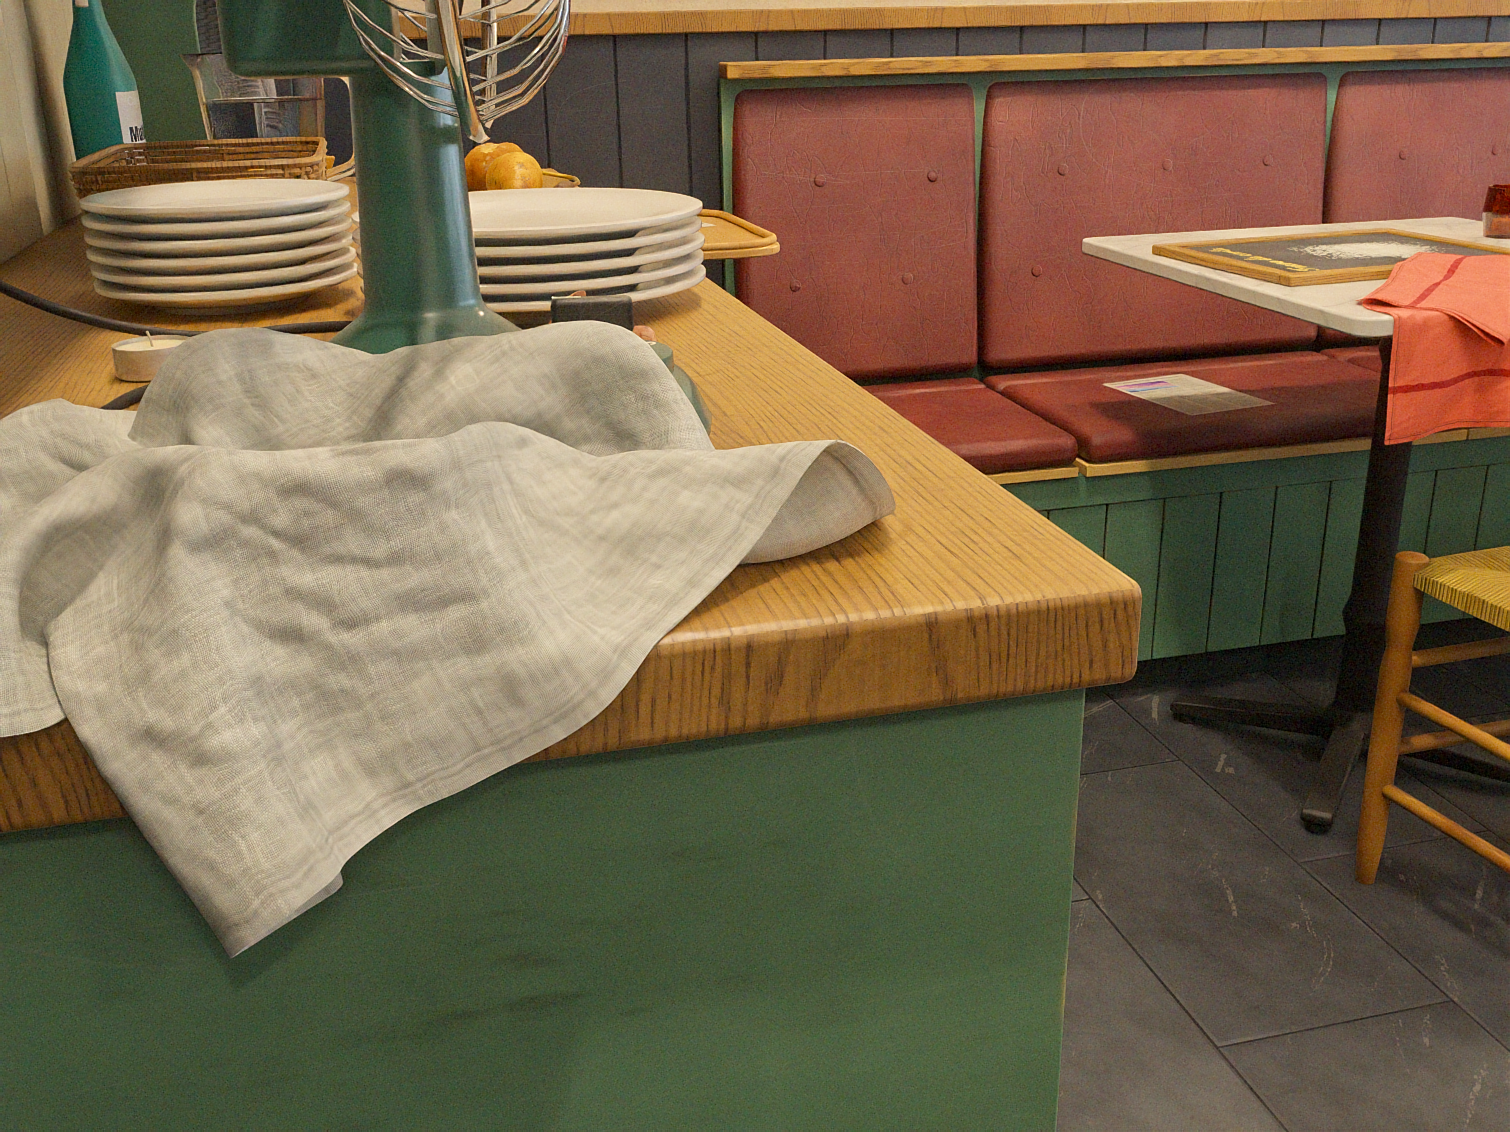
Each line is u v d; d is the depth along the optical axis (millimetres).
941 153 2447
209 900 353
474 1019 443
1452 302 1613
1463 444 2377
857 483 446
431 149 521
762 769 439
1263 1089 1518
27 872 392
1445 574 1687
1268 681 2447
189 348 488
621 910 443
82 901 399
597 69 2314
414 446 382
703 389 676
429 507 383
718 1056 471
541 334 476
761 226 2398
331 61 506
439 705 387
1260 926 1789
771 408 641
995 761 460
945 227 2476
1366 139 2636
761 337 787
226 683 358
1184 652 2380
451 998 439
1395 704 1775
